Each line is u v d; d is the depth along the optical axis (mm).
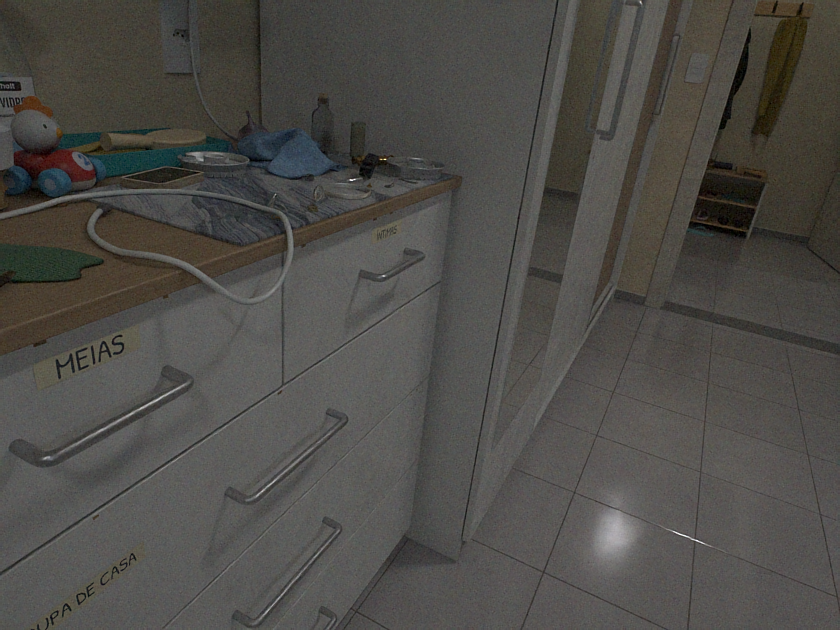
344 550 990
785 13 4068
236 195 693
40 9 755
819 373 2401
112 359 450
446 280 1078
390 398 985
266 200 686
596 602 1256
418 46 951
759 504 1606
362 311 804
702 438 1876
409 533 1361
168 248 515
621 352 2397
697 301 3046
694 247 4036
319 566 915
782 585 1350
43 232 521
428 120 987
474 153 969
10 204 586
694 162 2594
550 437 1798
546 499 1538
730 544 1455
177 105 985
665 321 2751
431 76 958
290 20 1046
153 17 900
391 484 1111
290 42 1061
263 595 776
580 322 2078
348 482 925
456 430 1189
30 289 412
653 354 2409
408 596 1222
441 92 960
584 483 1614
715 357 2442
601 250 2042
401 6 942
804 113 4223
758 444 1876
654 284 2857
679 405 2052
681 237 2732
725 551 1431
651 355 2399
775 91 4236
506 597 1244
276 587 804
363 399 888
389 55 980
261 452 675
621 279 2933
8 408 387
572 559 1359
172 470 548
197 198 664
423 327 1031
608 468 1685
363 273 761
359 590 1116
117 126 897
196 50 980
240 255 531
